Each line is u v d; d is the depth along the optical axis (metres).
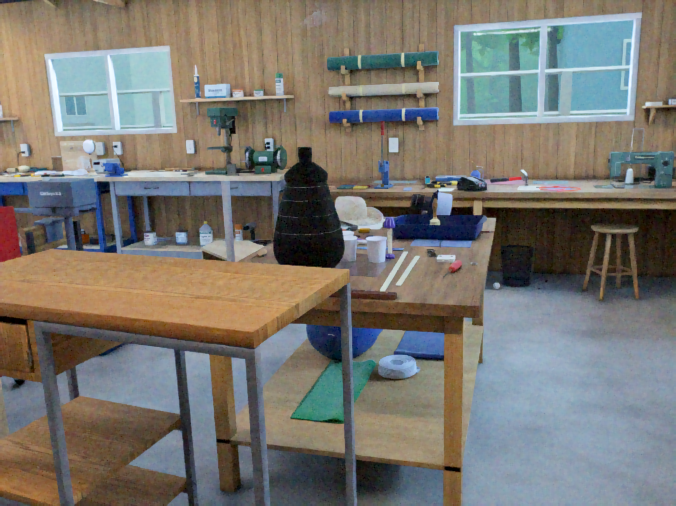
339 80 5.440
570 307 4.390
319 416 2.451
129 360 3.695
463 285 2.119
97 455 1.742
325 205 2.254
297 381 2.796
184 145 5.981
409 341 3.216
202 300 1.397
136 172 5.917
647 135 4.879
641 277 5.085
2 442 1.832
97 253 1.935
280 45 5.514
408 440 2.264
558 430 2.733
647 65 4.774
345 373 1.677
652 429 2.714
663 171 4.359
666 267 5.052
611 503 2.221
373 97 5.392
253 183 5.229
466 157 5.290
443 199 3.255
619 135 4.933
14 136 6.487
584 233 5.166
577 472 2.415
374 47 5.297
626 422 2.781
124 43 5.917
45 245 3.827
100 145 6.180
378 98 5.382
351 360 1.677
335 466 2.513
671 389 3.086
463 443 2.231
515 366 3.423
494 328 4.024
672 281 4.941
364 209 3.371
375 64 5.195
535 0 4.885
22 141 6.473
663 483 2.327
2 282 1.619
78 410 2.019
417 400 2.574
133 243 6.246
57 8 6.028
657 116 4.831
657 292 4.669
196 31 5.697
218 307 1.341
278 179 5.101
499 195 4.440
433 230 2.856
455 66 5.168
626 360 3.452
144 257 1.856
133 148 6.138
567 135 5.037
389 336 3.317
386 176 4.976
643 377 3.231
